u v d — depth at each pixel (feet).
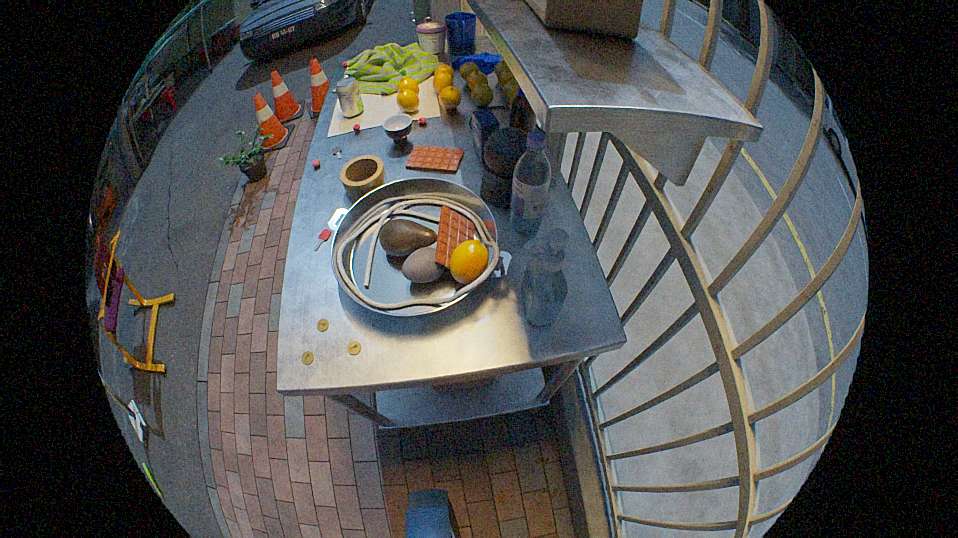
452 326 1.953
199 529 2.469
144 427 3.368
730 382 1.254
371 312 1.999
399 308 1.989
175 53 13.775
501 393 3.771
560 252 1.589
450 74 3.134
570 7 0.947
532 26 1.069
